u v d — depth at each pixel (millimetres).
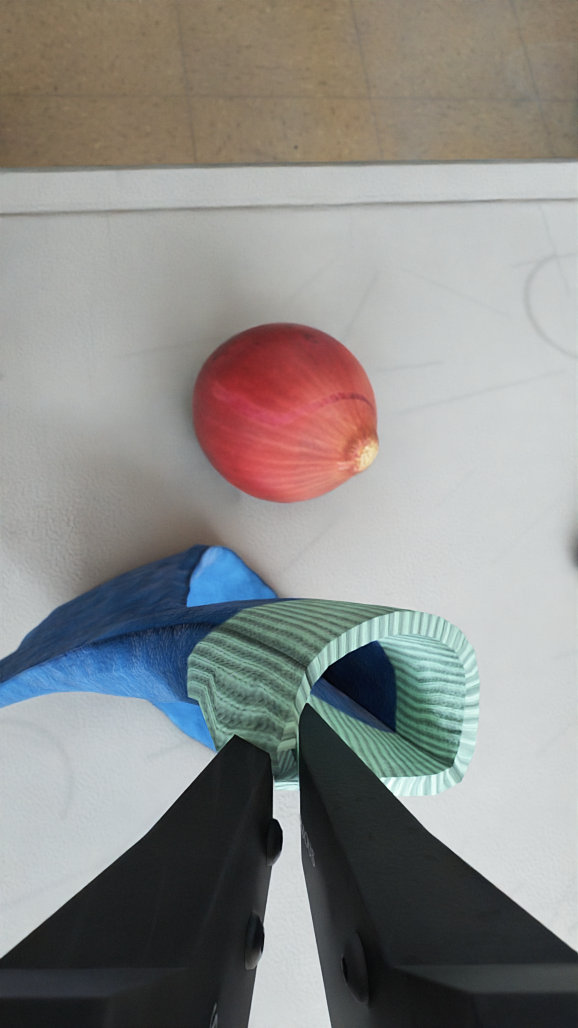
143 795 313
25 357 356
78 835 305
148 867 81
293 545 350
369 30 1411
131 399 358
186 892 76
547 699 347
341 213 402
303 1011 300
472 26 1450
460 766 138
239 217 392
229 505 351
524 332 398
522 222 417
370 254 397
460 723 138
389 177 412
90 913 74
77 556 335
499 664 348
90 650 152
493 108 1402
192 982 68
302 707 110
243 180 399
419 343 387
